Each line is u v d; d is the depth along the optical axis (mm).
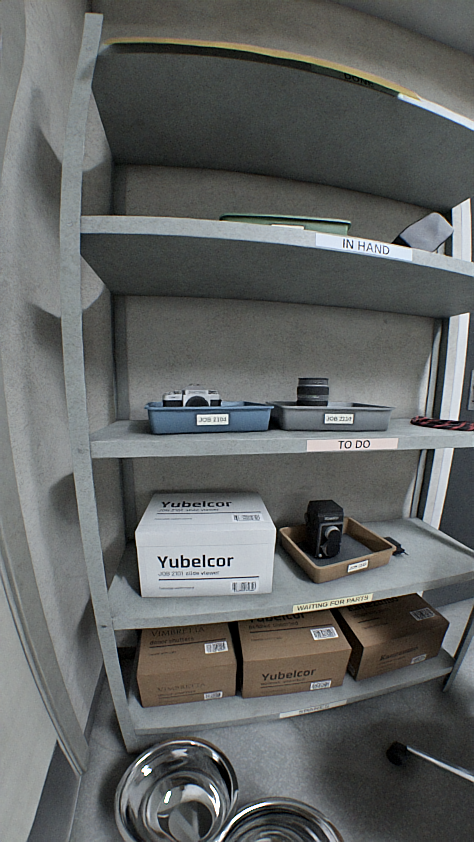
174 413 510
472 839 370
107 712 716
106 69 354
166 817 456
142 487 799
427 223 491
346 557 720
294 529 798
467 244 796
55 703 483
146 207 659
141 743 638
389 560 687
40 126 439
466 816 398
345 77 379
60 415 645
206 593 590
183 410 513
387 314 803
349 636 756
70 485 693
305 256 470
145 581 575
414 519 937
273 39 587
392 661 723
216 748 533
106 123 488
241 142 562
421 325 826
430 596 1084
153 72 375
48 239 551
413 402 872
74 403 429
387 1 558
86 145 603
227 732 680
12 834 263
